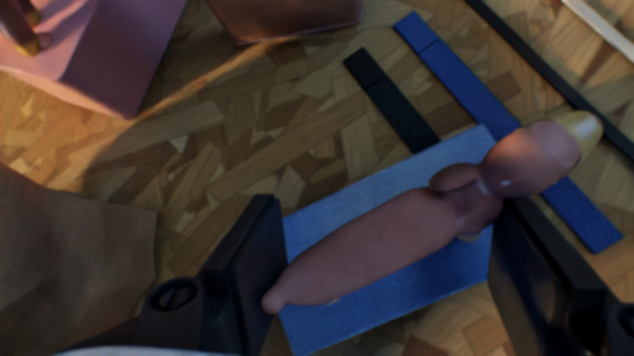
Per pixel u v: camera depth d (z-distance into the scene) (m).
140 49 0.189
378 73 0.173
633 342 0.055
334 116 0.175
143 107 0.201
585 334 0.064
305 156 0.173
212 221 0.177
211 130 0.188
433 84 0.167
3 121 0.221
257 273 0.092
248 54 0.193
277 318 0.160
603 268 0.137
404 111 0.166
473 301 0.144
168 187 0.186
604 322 0.061
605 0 0.159
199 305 0.071
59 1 0.164
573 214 0.142
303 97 0.180
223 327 0.076
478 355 0.140
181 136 0.191
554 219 0.144
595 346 0.061
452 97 0.164
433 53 0.169
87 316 0.165
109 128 0.203
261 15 0.172
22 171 0.210
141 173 0.191
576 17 0.160
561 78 0.154
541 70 0.157
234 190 0.178
